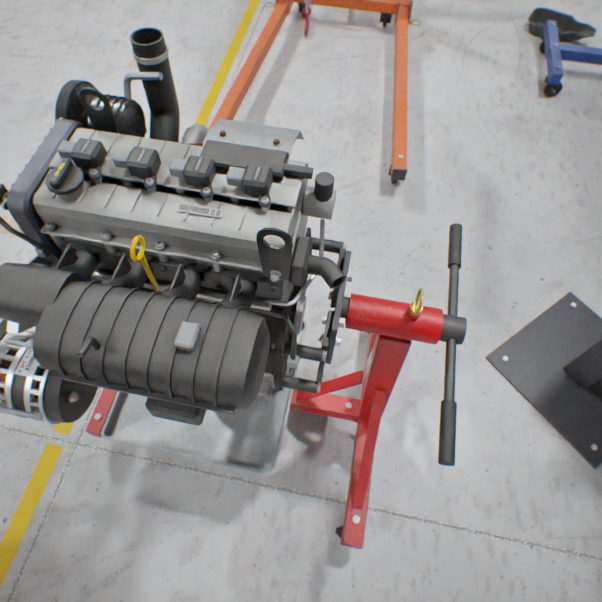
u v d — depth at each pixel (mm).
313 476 1593
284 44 2837
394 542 1493
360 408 1443
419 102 2574
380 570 1454
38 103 2554
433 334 959
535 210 2189
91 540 1494
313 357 904
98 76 2674
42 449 1635
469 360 1809
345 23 2951
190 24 2937
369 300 983
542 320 1882
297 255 761
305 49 2812
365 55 2785
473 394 1740
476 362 1805
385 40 2862
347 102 2571
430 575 1447
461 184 2270
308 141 2416
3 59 2748
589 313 1899
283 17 2722
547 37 2637
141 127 954
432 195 2234
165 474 1595
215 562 1464
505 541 1495
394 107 2302
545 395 1725
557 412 1693
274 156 767
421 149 2390
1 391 753
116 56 2768
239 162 760
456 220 2157
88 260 782
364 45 2835
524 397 1730
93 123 847
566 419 1680
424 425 1682
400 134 2186
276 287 765
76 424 1679
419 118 2508
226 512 1536
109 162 772
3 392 753
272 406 1545
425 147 2397
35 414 739
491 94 2610
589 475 1597
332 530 1510
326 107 2549
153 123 983
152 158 731
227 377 591
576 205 2205
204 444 1482
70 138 809
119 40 2848
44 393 730
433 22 2961
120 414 1530
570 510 1541
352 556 1473
